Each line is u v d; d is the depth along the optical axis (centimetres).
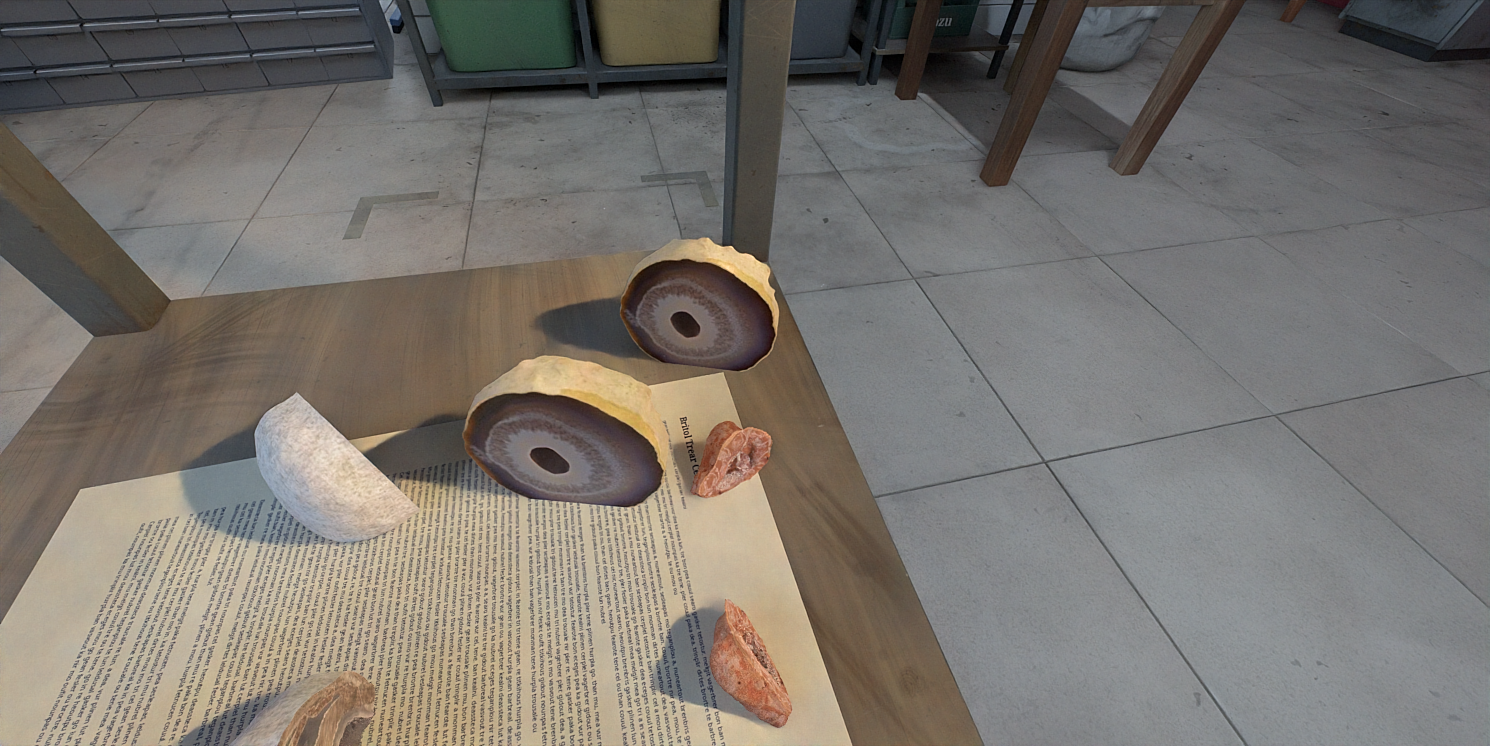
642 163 126.5
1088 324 94.7
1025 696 55.2
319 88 146.6
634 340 42.9
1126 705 55.1
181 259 95.9
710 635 30.2
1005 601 61.6
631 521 34.6
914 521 67.8
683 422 40.0
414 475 36.1
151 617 29.6
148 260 95.3
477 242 103.1
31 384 76.1
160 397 39.5
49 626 29.1
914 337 90.6
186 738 26.1
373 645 29.1
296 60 142.3
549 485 34.2
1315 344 93.7
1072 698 55.3
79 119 129.0
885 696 28.6
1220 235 116.2
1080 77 178.2
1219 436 79.2
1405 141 154.4
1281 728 54.3
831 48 157.7
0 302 86.7
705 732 27.1
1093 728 53.6
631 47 145.3
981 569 64.0
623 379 31.1
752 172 46.3
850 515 35.6
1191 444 77.9
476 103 144.6
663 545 33.6
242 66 139.1
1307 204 127.1
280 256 97.6
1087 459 75.4
